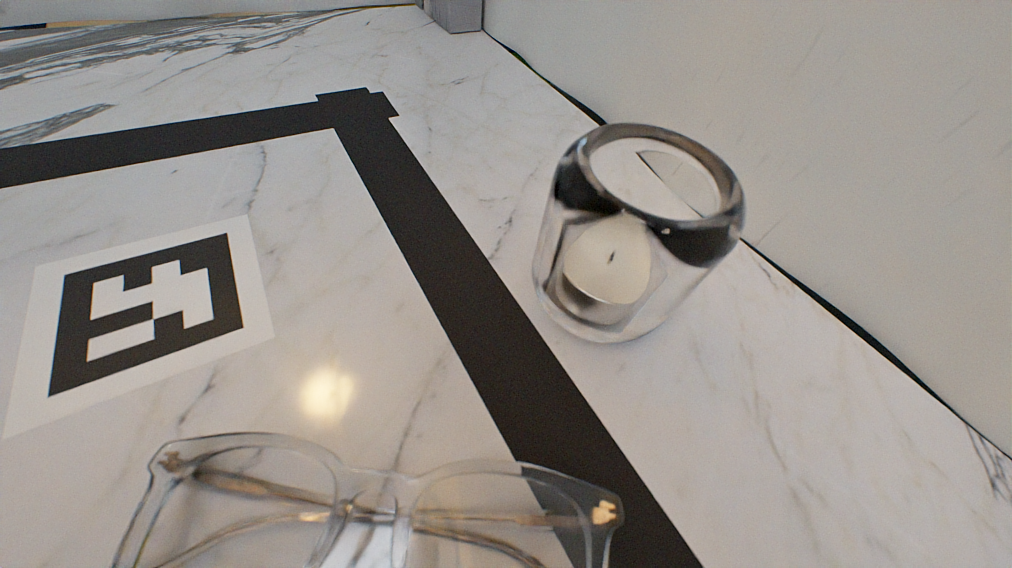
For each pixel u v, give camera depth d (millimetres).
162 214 168
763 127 176
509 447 125
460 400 133
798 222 181
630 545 112
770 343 165
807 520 122
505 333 152
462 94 270
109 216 164
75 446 110
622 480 123
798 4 148
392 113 243
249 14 656
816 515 124
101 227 159
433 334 147
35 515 99
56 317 133
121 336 132
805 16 147
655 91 222
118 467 108
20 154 179
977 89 120
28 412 114
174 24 282
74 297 138
